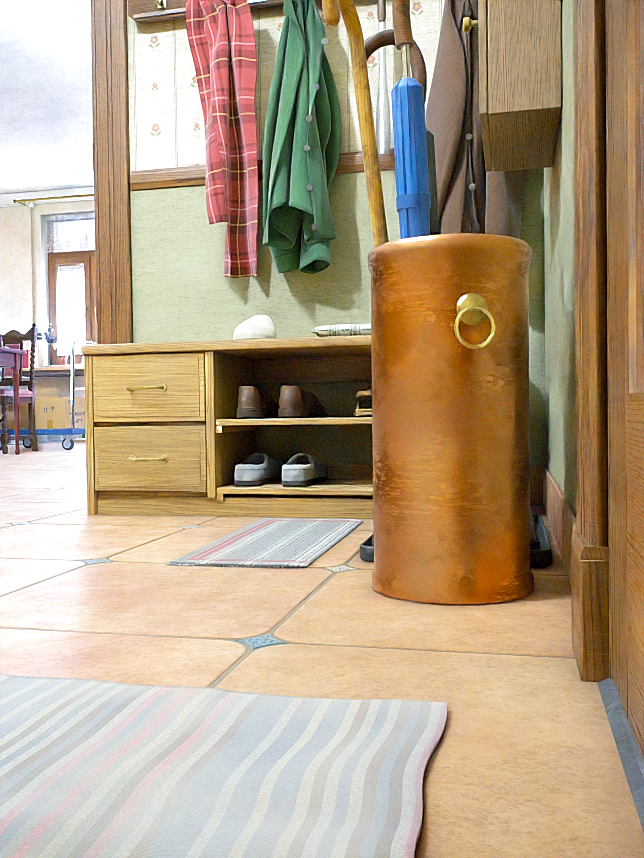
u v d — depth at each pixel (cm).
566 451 138.2
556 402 168.4
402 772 58.4
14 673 84.4
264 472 216.6
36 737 66.4
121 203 250.6
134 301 252.6
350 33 124.0
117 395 215.2
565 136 134.4
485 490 111.6
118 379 215.0
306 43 225.3
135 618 106.5
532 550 141.2
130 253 251.8
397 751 62.0
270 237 230.8
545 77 141.1
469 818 53.1
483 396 111.2
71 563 147.0
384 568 117.9
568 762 61.3
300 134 221.5
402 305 113.6
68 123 684.5
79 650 92.3
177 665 86.3
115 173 250.9
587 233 80.4
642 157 59.6
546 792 56.6
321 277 239.0
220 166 231.6
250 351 212.5
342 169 235.9
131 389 210.6
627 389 66.1
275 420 206.6
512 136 155.4
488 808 54.4
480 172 213.7
